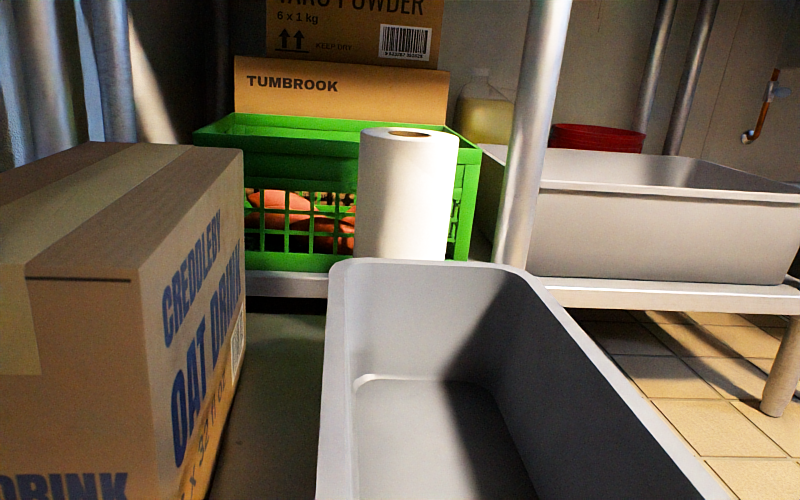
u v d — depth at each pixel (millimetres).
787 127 1494
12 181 314
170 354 255
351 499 306
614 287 822
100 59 655
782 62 1193
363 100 994
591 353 360
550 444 388
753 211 818
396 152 499
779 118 1483
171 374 258
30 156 593
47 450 231
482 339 517
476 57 1372
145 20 917
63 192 298
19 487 236
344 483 233
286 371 523
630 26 1371
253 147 721
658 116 1458
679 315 1315
